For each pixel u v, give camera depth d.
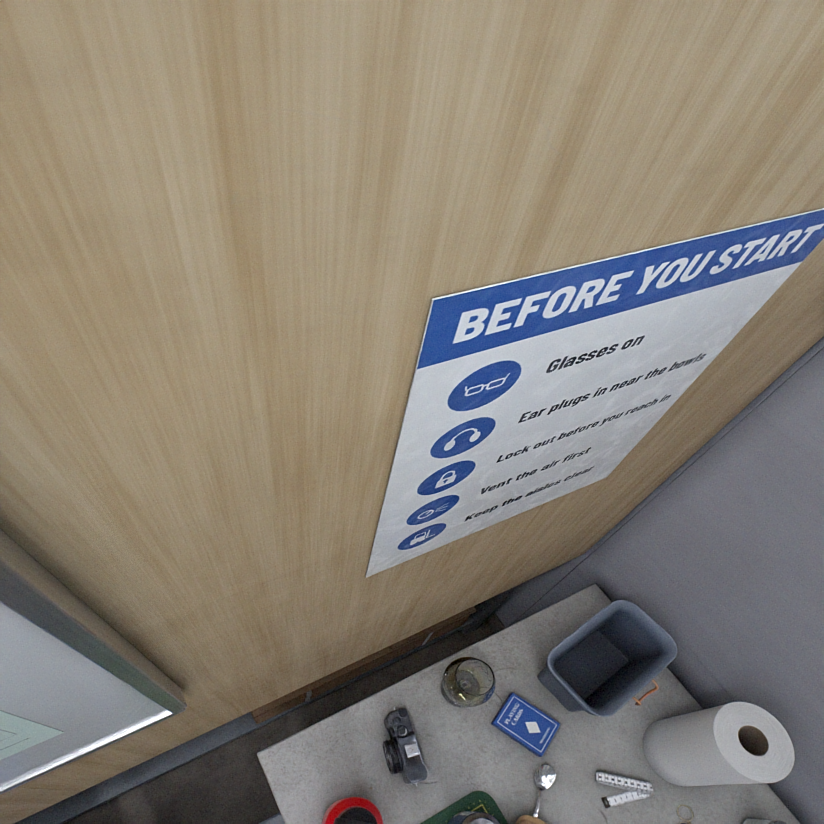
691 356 0.499
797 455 0.742
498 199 0.238
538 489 0.627
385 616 0.818
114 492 0.283
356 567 0.565
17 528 0.272
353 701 1.653
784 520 0.794
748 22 0.221
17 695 0.387
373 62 0.168
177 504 0.319
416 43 0.169
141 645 0.472
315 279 0.228
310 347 0.260
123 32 0.136
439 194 0.221
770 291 0.458
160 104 0.152
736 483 0.839
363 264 0.233
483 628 1.835
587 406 0.483
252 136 0.170
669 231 0.318
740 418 0.793
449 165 0.212
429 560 0.672
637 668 1.019
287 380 0.273
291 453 0.329
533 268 0.289
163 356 0.225
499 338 0.326
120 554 0.335
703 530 0.926
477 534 0.674
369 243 0.225
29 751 0.504
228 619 0.518
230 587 0.456
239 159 0.174
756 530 0.839
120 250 0.180
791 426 0.735
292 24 0.150
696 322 0.440
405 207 0.219
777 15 0.224
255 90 0.160
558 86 0.205
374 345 0.281
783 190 0.338
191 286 0.204
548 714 1.033
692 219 0.319
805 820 0.974
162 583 0.393
